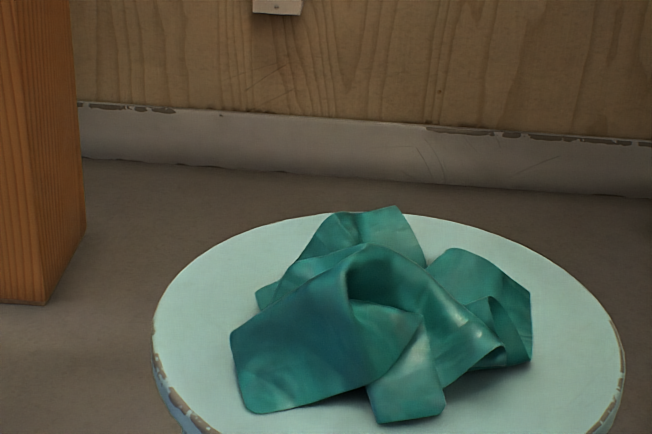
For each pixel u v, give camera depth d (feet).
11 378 4.025
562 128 5.388
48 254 4.412
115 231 4.998
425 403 2.219
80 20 5.313
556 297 2.683
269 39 5.283
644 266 4.917
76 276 4.651
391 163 5.519
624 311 4.586
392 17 5.178
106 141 5.588
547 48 5.192
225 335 2.486
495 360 2.272
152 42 5.339
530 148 5.416
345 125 5.436
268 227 2.930
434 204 5.355
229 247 2.830
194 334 2.485
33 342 4.225
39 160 4.207
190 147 5.566
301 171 5.583
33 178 4.151
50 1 4.198
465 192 5.481
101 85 5.475
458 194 5.459
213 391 2.307
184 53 5.354
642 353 4.326
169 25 5.289
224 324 2.524
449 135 5.417
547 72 5.251
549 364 2.439
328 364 2.260
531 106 5.344
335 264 2.349
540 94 5.310
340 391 2.255
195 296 2.622
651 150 5.369
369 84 5.356
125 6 5.259
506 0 5.094
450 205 5.353
